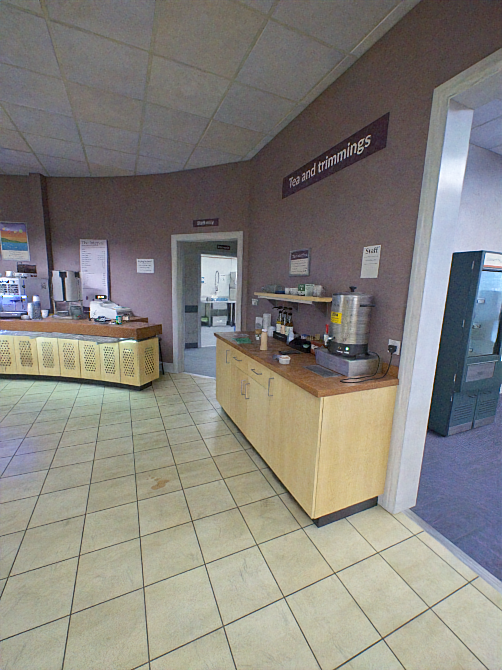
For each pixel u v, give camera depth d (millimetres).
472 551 1625
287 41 1858
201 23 1750
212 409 3345
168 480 2125
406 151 1687
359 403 1680
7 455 2360
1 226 4557
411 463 1855
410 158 1666
